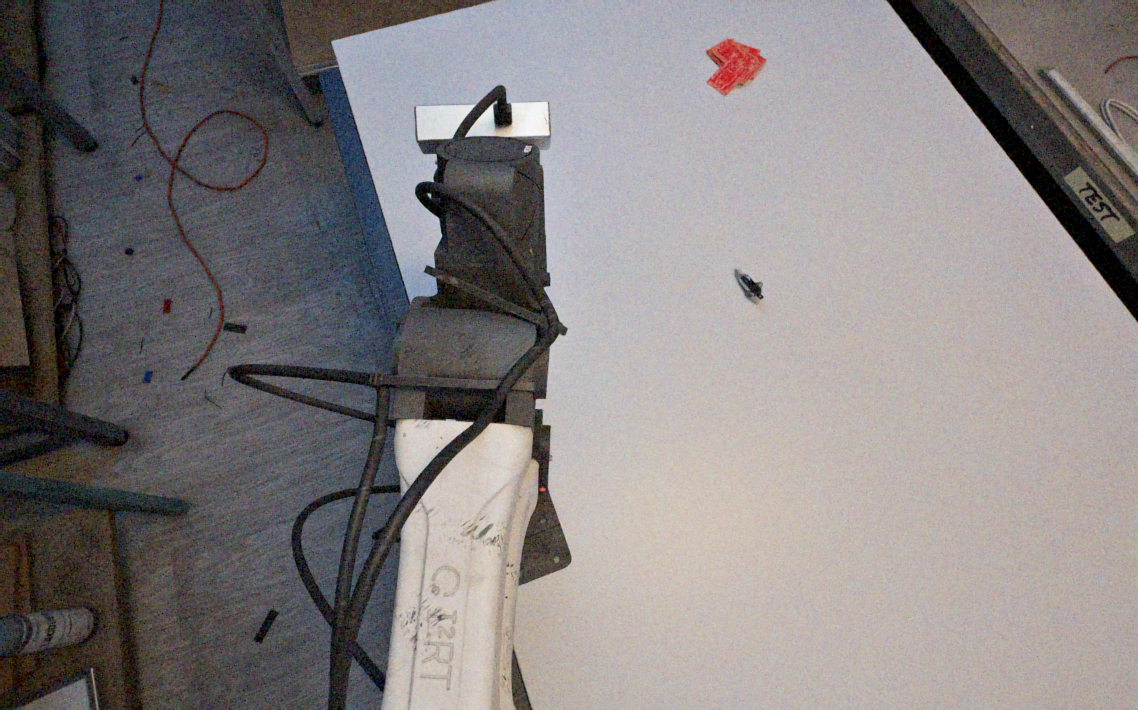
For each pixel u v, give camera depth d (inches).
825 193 28.55
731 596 21.91
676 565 22.28
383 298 26.30
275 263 61.57
